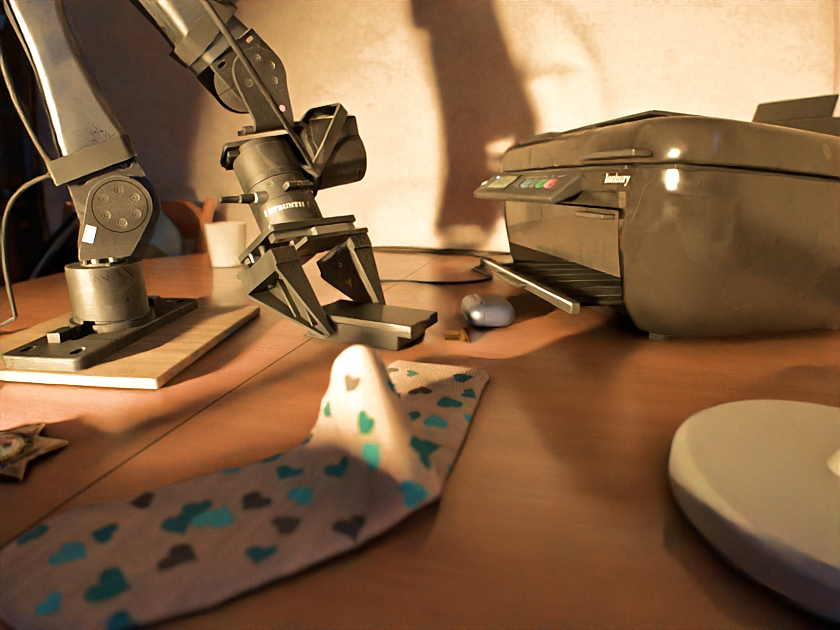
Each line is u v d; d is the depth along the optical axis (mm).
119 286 375
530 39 949
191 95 1148
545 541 183
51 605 130
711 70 887
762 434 219
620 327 476
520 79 976
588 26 918
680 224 375
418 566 170
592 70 939
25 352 321
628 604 152
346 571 167
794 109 584
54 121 318
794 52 838
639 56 912
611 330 465
